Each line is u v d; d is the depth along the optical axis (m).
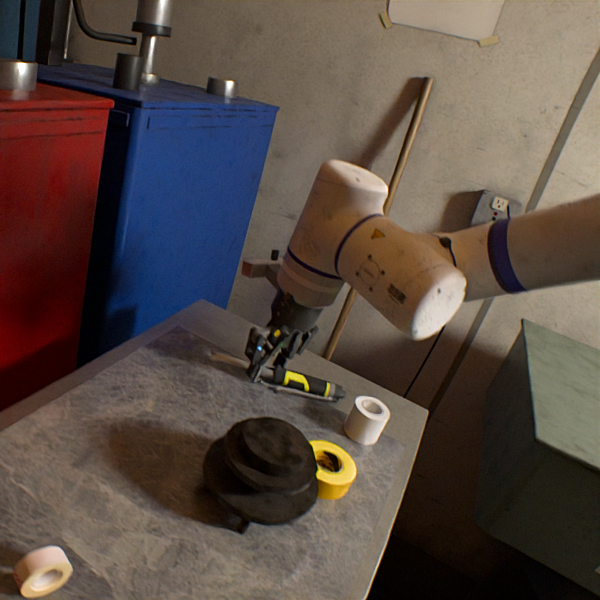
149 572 0.476
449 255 0.560
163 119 0.952
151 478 0.593
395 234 0.556
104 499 0.554
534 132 1.042
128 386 0.748
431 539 1.484
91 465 0.597
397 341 1.417
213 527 0.538
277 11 1.366
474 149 1.144
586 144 0.980
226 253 1.486
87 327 1.150
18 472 0.568
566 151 1.009
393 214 1.331
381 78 1.244
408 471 0.655
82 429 0.651
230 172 1.290
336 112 1.352
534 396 0.767
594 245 0.433
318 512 0.573
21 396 0.954
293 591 0.471
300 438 0.547
